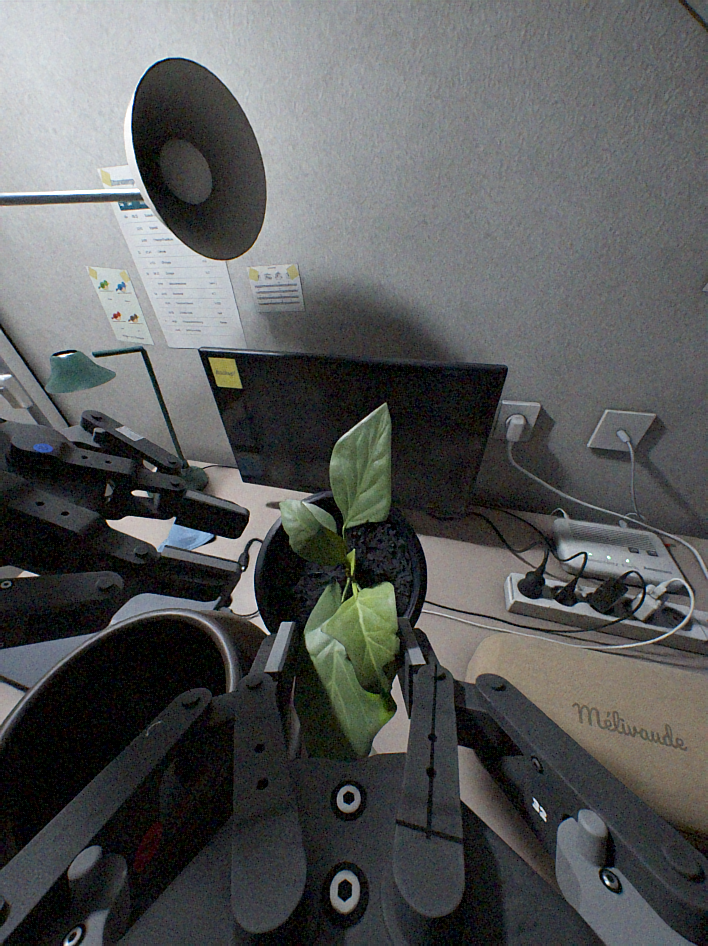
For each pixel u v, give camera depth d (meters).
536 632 0.510
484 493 0.762
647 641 0.453
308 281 0.569
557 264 0.468
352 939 0.050
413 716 0.085
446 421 0.484
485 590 0.570
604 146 0.388
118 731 0.360
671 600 0.547
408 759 0.073
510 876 0.057
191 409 0.836
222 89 0.364
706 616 0.488
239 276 0.594
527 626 0.514
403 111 0.412
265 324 0.639
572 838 0.068
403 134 0.425
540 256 0.467
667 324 0.478
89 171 0.549
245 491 0.802
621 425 0.577
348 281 0.552
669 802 0.291
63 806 0.298
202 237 0.461
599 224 0.431
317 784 0.074
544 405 0.598
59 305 0.738
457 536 0.670
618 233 0.432
